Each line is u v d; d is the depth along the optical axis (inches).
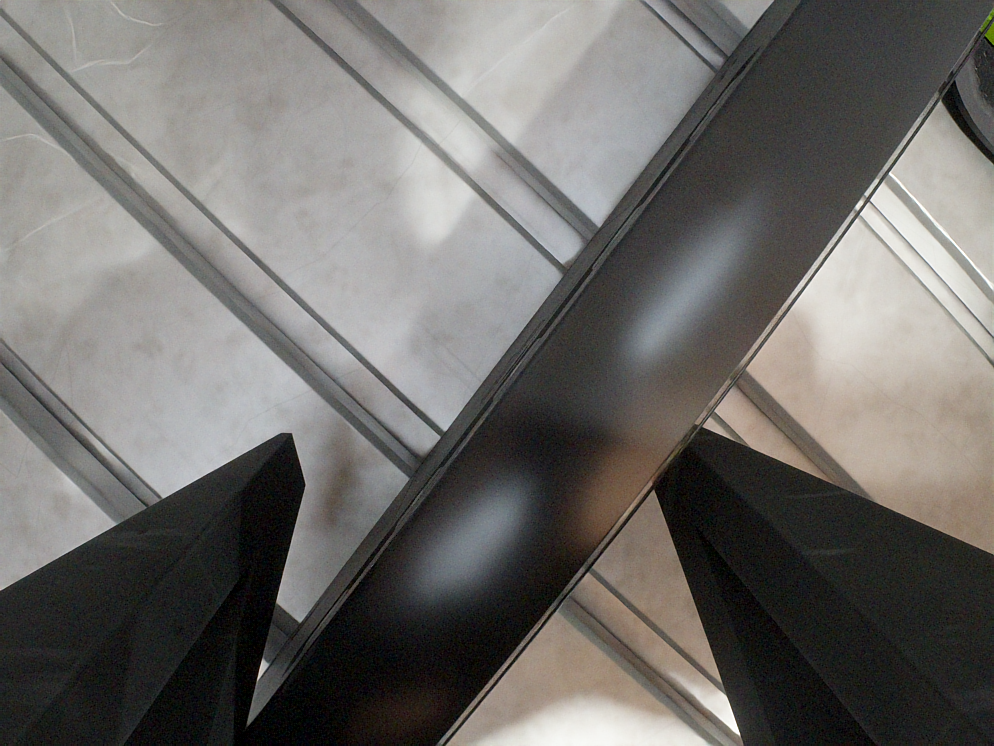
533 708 5.39
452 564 2.91
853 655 2.09
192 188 5.10
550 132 5.10
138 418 5.21
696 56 5.08
